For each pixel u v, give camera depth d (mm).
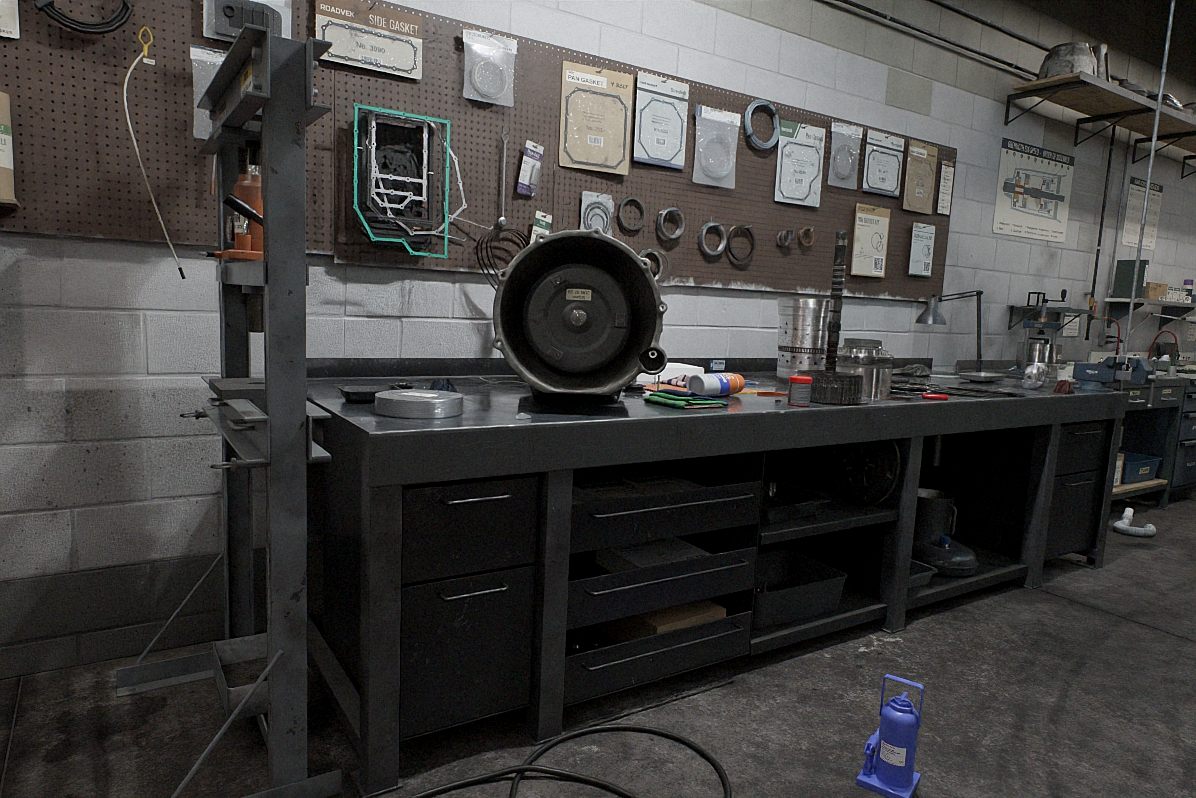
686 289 3554
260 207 1915
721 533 2669
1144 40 5568
